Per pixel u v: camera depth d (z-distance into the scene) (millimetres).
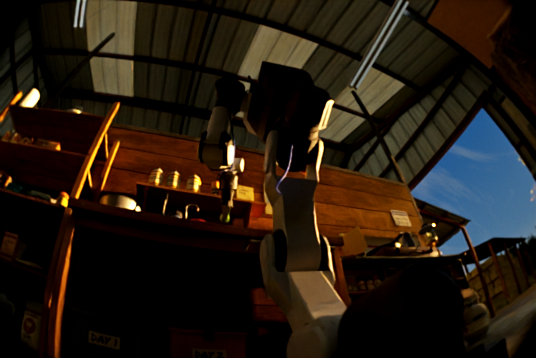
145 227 1041
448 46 3324
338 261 1288
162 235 1050
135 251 1265
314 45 3742
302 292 635
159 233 1051
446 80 3745
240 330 1429
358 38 3529
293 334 520
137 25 3215
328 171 2689
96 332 727
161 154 2071
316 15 3240
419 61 3749
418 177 4188
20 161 1202
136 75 4210
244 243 1175
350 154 6321
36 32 2598
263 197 2168
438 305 266
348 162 6411
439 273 319
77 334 683
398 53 3710
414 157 4410
